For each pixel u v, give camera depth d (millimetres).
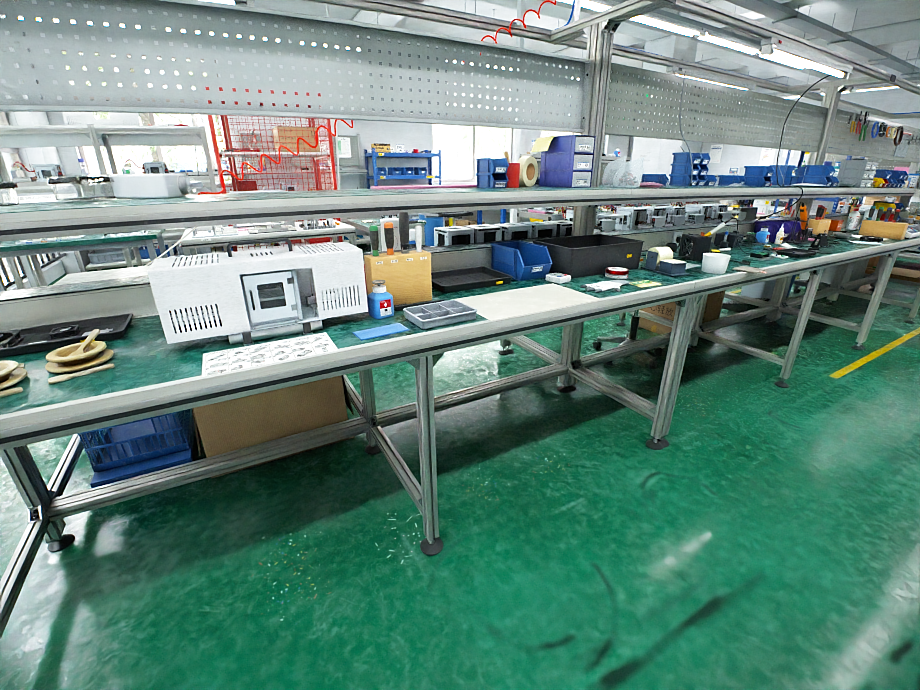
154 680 1036
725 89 2314
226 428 1707
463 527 1528
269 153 3575
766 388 2498
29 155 4436
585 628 1176
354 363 1051
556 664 1087
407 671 1072
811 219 3005
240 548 1433
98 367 924
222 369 930
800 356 2936
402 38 1474
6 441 747
